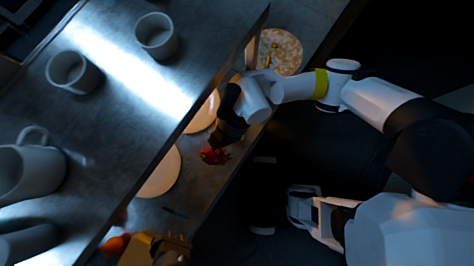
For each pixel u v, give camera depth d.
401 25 1.781
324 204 0.709
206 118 0.782
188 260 0.436
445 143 0.250
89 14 0.417
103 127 0.360
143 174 0.344
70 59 0.370
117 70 0.383
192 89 0.362
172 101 0.360
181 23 0.394
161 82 0.370
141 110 0.361
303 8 0.885
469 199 0.260
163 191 0.728
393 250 0.268
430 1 1.809
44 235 0.305
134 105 0.365
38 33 2.074
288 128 1.663
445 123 0.250
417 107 0.310
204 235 1.538
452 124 0.244
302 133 1.646
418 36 1.747
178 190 0.740
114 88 0.375
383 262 0.280
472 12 1.755
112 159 0.346
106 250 0.647
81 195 0.337
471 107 1.003
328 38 1.304
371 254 0.315
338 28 1.198
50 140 0.363
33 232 0.296
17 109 0.382
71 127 0.365
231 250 1.501
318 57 1.507
